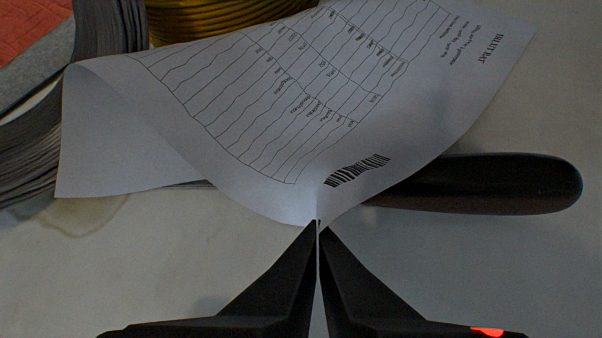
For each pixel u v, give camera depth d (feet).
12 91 0.787
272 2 0.685
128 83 0.498
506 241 0.468
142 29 0.581
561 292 0.425
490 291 0.438
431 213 0.506
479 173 0.438
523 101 0.587
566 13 0.685
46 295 0.533
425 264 0.468
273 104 0.620
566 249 0.450
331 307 0.294
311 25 0.663
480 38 0.677
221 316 0.220
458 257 0.466
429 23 0.702
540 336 0.404
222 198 0.578
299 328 0.270
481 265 0.456
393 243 0.491
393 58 0.669
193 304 0.489
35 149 0.599
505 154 0.447
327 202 0.386
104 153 0.609
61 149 0.582
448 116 0.569
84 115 0.588
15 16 0.965
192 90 0.550
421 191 0.452
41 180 0.579
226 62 0.586
